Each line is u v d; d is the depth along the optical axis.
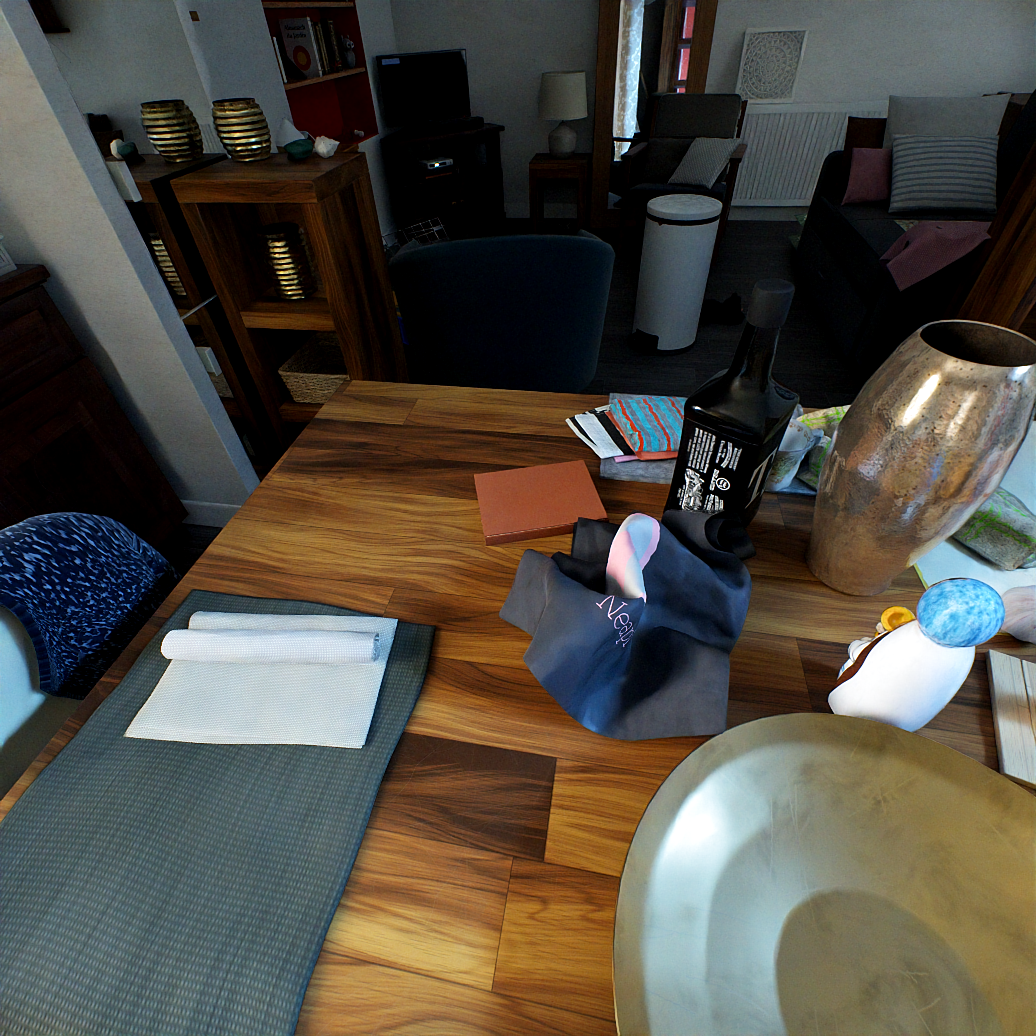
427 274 1.534
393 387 0.878
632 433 0.700
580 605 0.421
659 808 0.363
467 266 1.472
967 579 0.354
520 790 0.417
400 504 0.667
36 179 1.079
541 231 3.970
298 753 0.443
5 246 1.197
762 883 0.359
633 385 2.319
